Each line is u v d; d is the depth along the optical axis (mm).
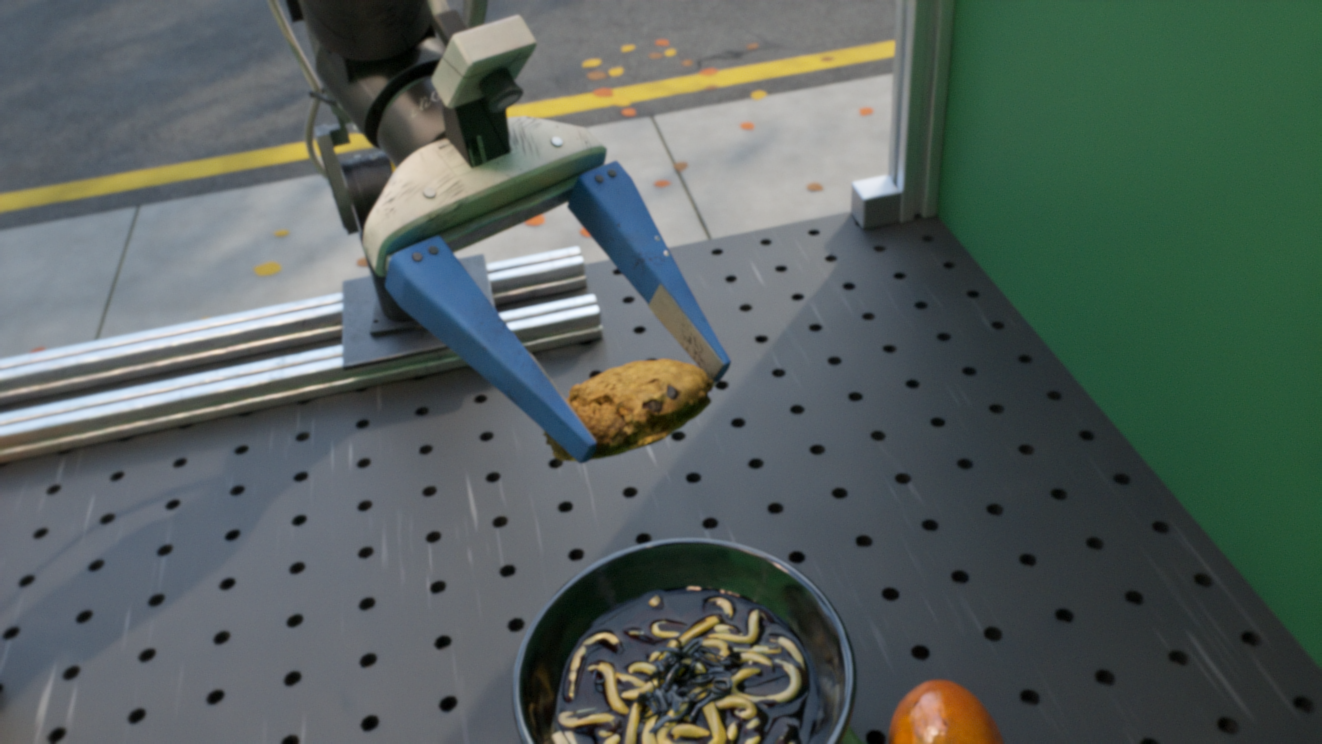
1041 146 879
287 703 720
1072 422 865
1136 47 729
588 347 991
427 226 485
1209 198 688
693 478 860
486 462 884
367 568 806
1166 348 767
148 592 805
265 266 2515
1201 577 744
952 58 1004
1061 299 899
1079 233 849
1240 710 660
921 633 722
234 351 1017
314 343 1030
